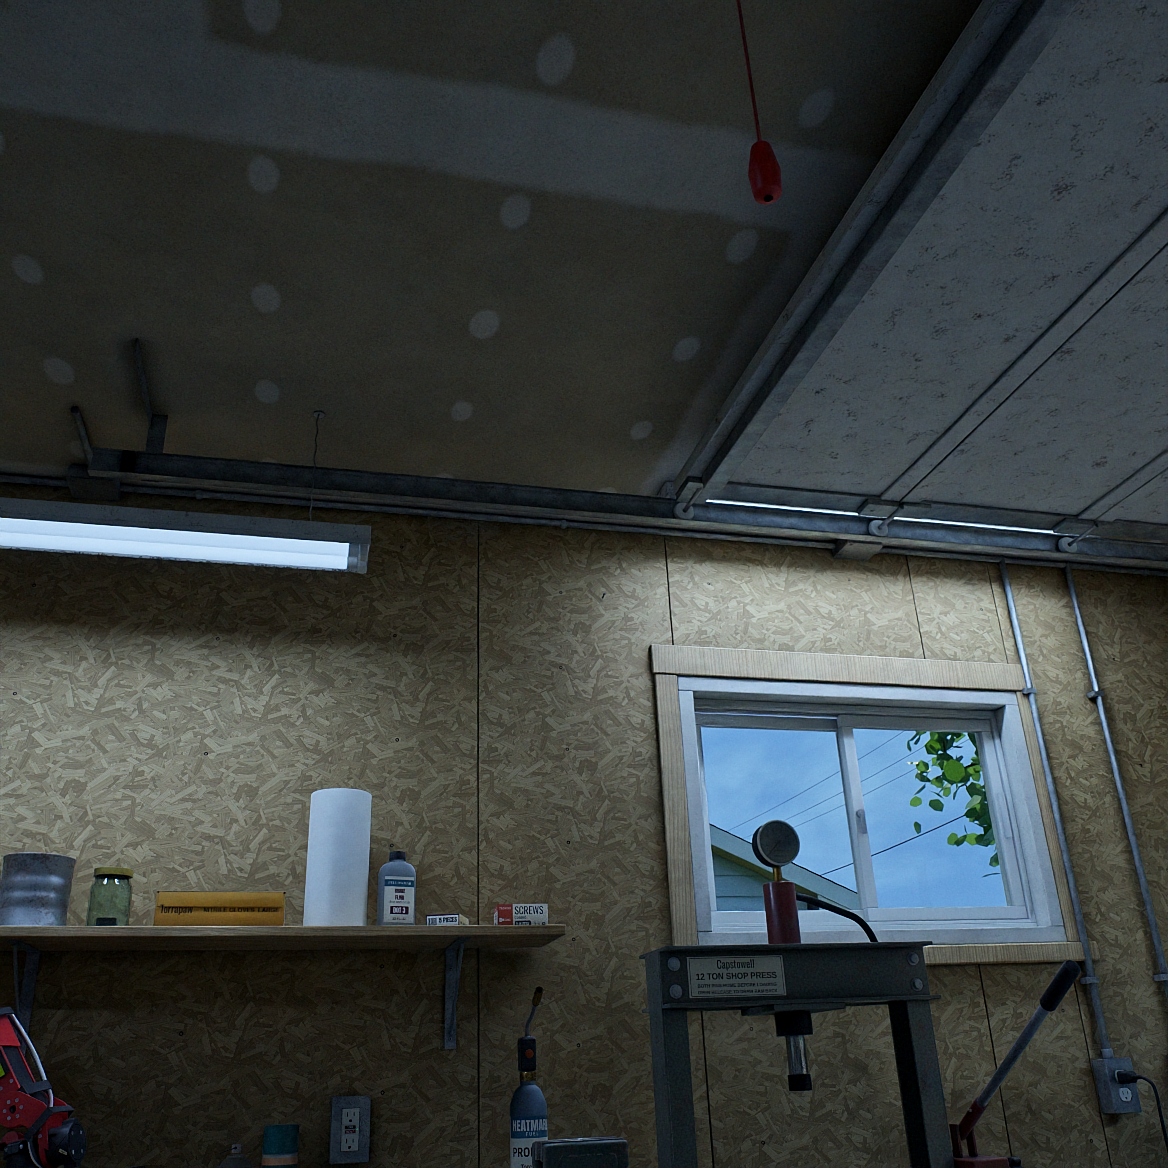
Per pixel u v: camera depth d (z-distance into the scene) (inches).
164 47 58.59
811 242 74.78
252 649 97.79
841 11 58.26
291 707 96.48
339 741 96.27
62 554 97.10
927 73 62.16
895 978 85.36
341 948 88.31
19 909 78.05
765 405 81.86
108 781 90.09
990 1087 79.50
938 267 70.98
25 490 98.71
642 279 77.66
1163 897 110.23
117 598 96.68
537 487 95.54
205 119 63.16
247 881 89.53
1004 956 102.42
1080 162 62.93
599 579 109.53
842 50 60.55
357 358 84.79
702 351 85.72
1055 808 110.41
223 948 85.65
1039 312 75.65
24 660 92.45
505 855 95.67
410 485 93.58
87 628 94.92
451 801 96.50
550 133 65.23
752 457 92.27
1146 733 118.30
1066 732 115.74
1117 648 122.23
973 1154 82.16
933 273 71.51
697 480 94.09
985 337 78.08
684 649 107.91
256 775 93.28
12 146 64.25
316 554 86.97
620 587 109.74
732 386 90.27
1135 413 88.10
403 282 76.94
